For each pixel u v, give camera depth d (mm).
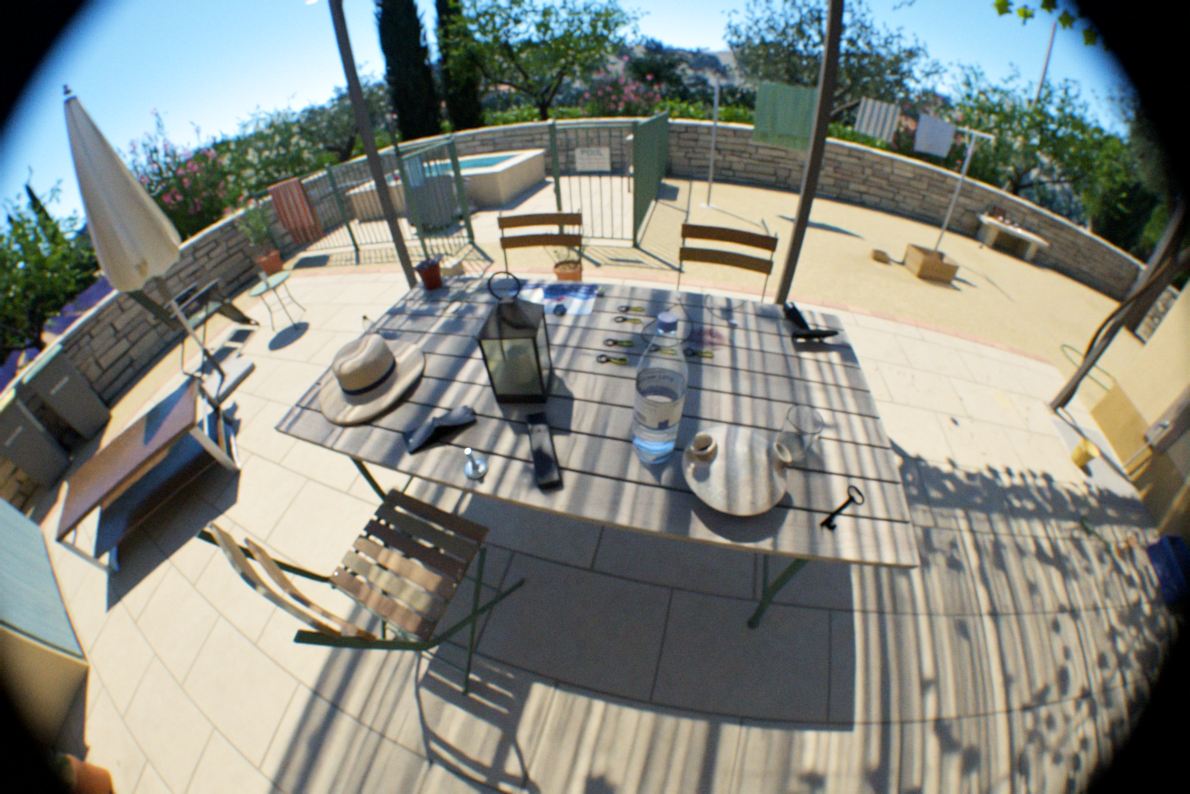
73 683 630
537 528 1431
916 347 2089
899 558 525
